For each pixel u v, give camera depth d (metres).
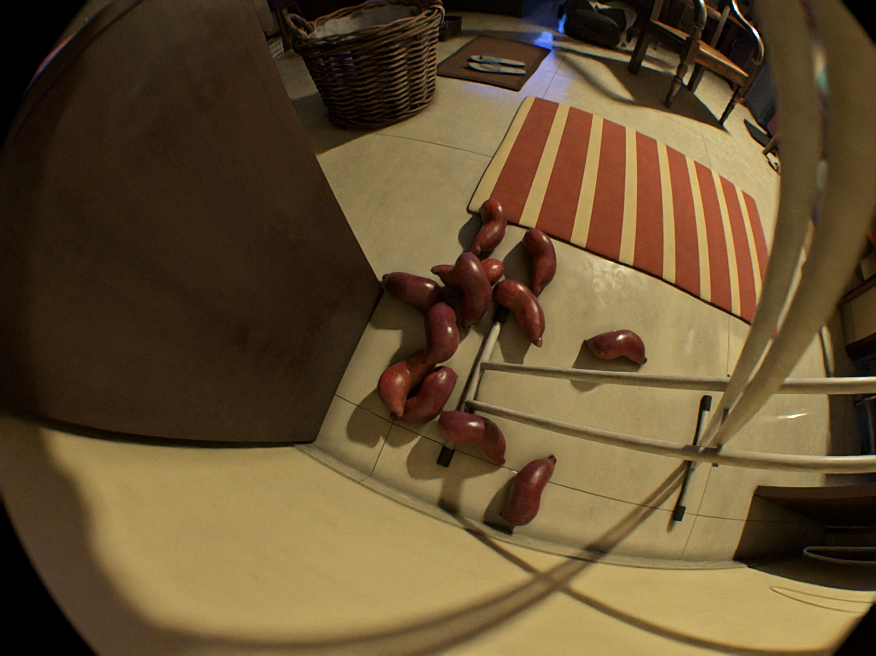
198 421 0.273
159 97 0.106
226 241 0.257
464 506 0.585
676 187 0.891
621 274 0.770
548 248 0.708
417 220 0.820
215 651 0.052
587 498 0.585
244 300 0.315
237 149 0.218
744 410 0.150
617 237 0.800
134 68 0.065
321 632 0.123
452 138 0.943
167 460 0.205
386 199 0.847
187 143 0.159
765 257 0.809
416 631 0.168
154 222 0.160
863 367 0.624
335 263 0.493
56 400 0.073
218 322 0.281
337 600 0.172
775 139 0.959
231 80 0.164
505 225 0.754
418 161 0.902
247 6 0.118
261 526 0.223
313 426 0.598
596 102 1.072
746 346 0.163
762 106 1.155
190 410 0.257
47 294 0.062
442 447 0.614
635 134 0.987
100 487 0.087
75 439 0.092
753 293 0.753
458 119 0.985
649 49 1.519
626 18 1.131
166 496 0.155
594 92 1.108
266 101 0.218
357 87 0.777
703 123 1.120
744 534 0.500
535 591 0.305
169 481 0.178
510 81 1.088
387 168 0.893
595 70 1.212
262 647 0.079
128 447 0.162
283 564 0.184
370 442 0.629
